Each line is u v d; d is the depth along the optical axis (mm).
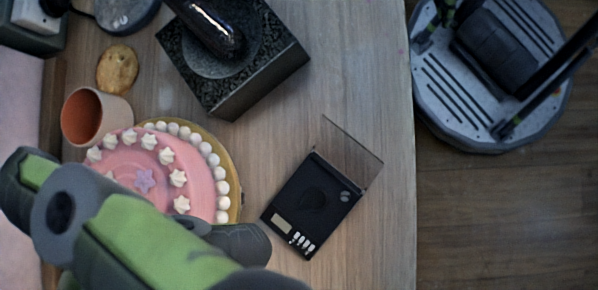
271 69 498
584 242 1203
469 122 1107
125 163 459
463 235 1315
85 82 633
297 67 543
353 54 537
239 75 486
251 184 554
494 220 1294
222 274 50
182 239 55
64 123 549
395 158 514
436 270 1325
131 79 604
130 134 448
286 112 551
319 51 548
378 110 524
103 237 55
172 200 442
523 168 1284
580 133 1240
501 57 994
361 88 531
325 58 545
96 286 53
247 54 525
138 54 613
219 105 492
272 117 555
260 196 550
